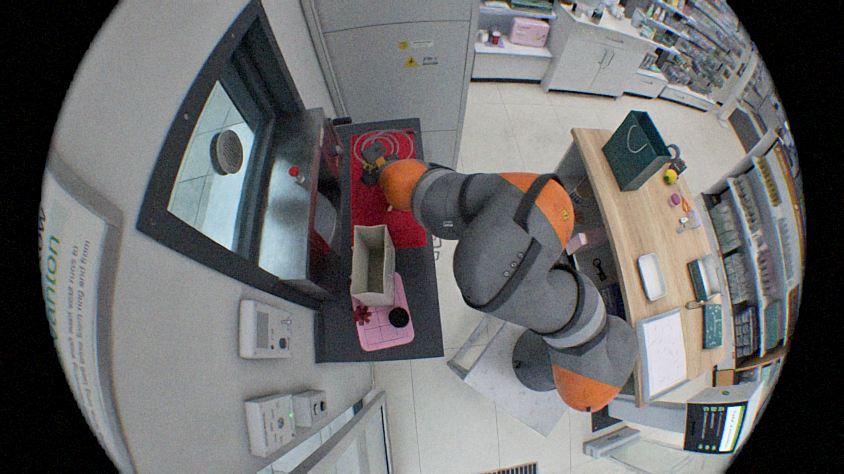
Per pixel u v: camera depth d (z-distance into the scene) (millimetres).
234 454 335
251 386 457
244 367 451
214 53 370
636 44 1781
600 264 1428
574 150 1382
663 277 949
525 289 379
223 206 723
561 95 2535
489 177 471
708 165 2286
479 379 885
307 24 851
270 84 717
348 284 961
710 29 1393
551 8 1840
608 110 2486
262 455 381
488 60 2289
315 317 862
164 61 253
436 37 1005
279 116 833
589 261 1436
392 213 1049
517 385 872
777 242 989
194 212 2119
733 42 1276
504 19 2194
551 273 470
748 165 1259
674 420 853
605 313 455
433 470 1443
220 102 2638
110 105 170
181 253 330
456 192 499
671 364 826
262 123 794
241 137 816
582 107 2483
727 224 1490
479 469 1436
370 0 820
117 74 164
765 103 2497
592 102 2518
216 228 699
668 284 966
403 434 1537
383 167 784
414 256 994
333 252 903
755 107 3021
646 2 1653
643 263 1000
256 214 691
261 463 400
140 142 241
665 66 2395
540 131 2346
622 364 483
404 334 897
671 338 866
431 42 1027
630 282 979
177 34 261
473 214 495
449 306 1831
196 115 353
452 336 1762
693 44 1855
